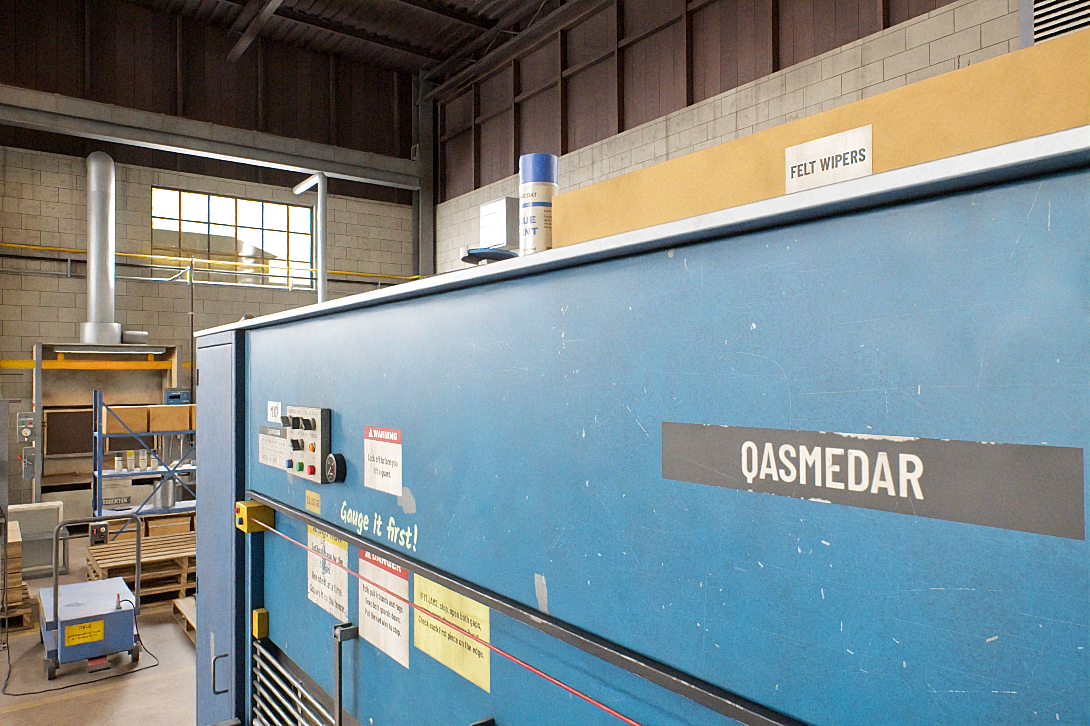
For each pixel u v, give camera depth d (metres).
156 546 6.520
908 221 0.621
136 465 10.192
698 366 0.805
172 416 7.729
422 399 1.321
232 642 2.238
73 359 9.772
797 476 0.705
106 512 7.472
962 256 0.587
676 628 0.830
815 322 0.691
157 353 10.369
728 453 0.771
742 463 0.757
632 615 0.887
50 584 6.741
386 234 12.955
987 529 0.571
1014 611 0.556
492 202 11.212
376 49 12.286
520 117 11.378
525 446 1.066
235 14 11.155
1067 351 0.529
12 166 9.778
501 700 1.186
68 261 10.059
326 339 1.702
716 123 8.114
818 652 0.687
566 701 1.052
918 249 0.615
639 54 9.287
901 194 0.608
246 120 11.705
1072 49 0.609
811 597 0.693
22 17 9.983
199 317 11.119
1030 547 0.547
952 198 0.593
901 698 0.624
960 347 0.588
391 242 13.009
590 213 1.084
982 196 0.575
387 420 1.438
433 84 13.633
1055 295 0.535
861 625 0.653
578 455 0.969
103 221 10.021
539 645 1.104
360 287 12.652
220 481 2.365
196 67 11.278
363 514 1.529
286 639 2.049
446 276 1.180
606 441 0.925
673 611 0.833
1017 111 0.641
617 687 0.966
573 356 0.979
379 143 13.053
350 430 1.586
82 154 10.372
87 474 9.677
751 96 7.741
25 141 9.981
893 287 0.631
